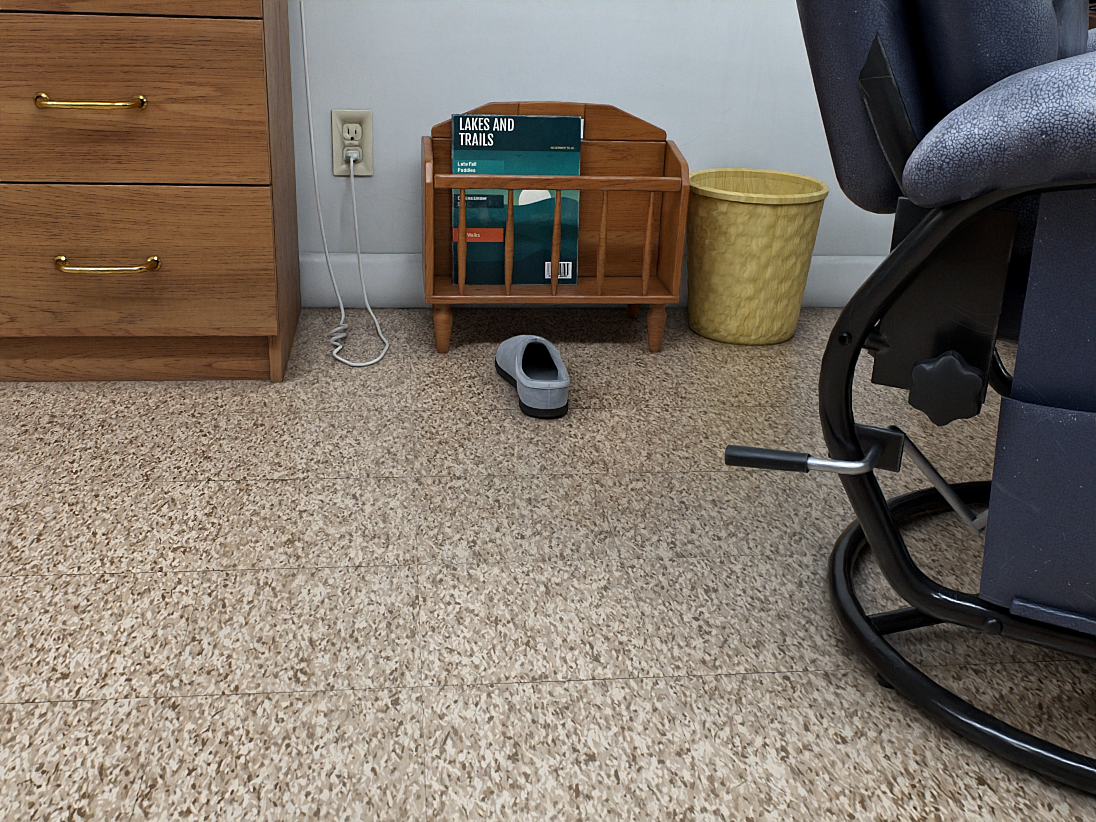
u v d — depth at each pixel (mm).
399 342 2008
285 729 1027
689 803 957
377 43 2025
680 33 2080
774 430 1702
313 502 1436
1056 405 902
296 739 1015
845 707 1086
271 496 1447
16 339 1749
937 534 1416
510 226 1870
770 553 1357
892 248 933
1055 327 887
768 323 2044
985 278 908
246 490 1460
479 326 2106
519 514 1426
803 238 2001
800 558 1348
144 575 1261
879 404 1815
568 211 1963
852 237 2260
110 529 1354
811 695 1102
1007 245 893
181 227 1686
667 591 1269
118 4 1567
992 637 1207
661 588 1274
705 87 2120
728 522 1426
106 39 1581
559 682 1107
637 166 1986
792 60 2121
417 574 1284
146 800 938
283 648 1143
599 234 1898
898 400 1834
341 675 1105
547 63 2071
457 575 1285
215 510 1407
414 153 2102
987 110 820
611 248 2034
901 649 1180
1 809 922
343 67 2033
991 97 825
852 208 2238
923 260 908
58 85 1596
